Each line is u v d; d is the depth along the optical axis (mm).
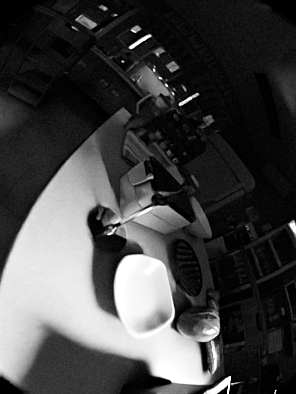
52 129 1086
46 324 76
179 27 1149
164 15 924
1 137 562
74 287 130
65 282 124
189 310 239
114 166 338
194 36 1284
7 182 574
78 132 1444
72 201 190
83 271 152
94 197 234
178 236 460
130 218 198
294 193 1923
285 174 2117
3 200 521
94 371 67
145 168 265
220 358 205
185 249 422
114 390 54
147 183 254
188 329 193
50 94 1141
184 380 119
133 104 2045
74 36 460
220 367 217
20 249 98
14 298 65
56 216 157
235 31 627
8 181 582
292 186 1855
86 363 71
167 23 1093
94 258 177
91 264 167
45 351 52
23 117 780
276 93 1051
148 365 116
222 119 2708
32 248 111
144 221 303
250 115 2275
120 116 585
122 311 140
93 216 207
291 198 1944
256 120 2169
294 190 1928
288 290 959
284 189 1991
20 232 106
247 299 766
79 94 1868
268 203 2325
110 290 167
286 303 874
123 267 180
